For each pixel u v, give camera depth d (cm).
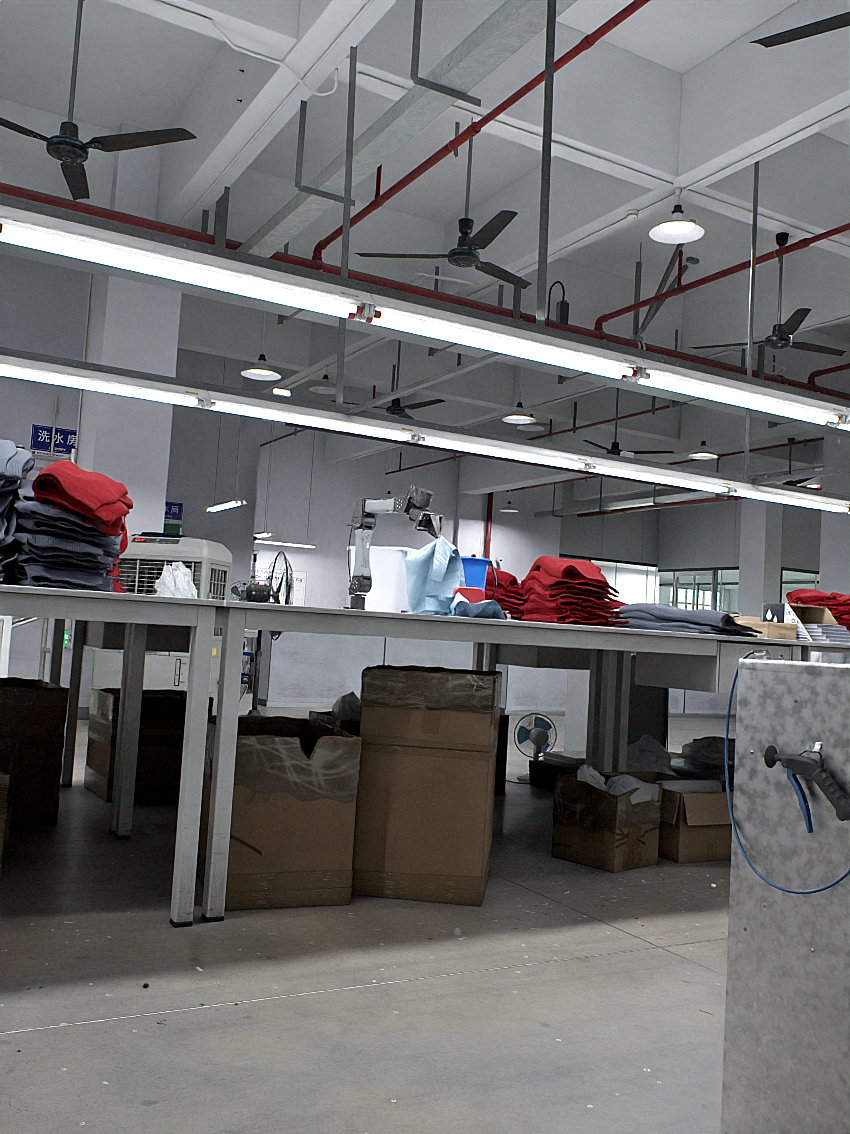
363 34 553.8
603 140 673.3
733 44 668.3
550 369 1024.3
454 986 243.5
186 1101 177.4
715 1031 224.8
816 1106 152.3
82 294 987.8
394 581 477.3
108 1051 195.8
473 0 626.0
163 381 505.9
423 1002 231.8
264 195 905.1
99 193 834.3
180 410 1417.0
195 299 1214.6
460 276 961.9
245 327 1244.3
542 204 391.7
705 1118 182.8
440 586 385.5
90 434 829.0
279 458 1976.2
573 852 388.5
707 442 1534.9
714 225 959.8
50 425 969.6
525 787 576.5
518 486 2026.7
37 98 797.5
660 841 407.8
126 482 820.7
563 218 821.6
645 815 388.2
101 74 756.3
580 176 806.0
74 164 536.4
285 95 622.5
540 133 654.9
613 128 677.9
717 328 1096.9
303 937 274.7
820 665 158.1
